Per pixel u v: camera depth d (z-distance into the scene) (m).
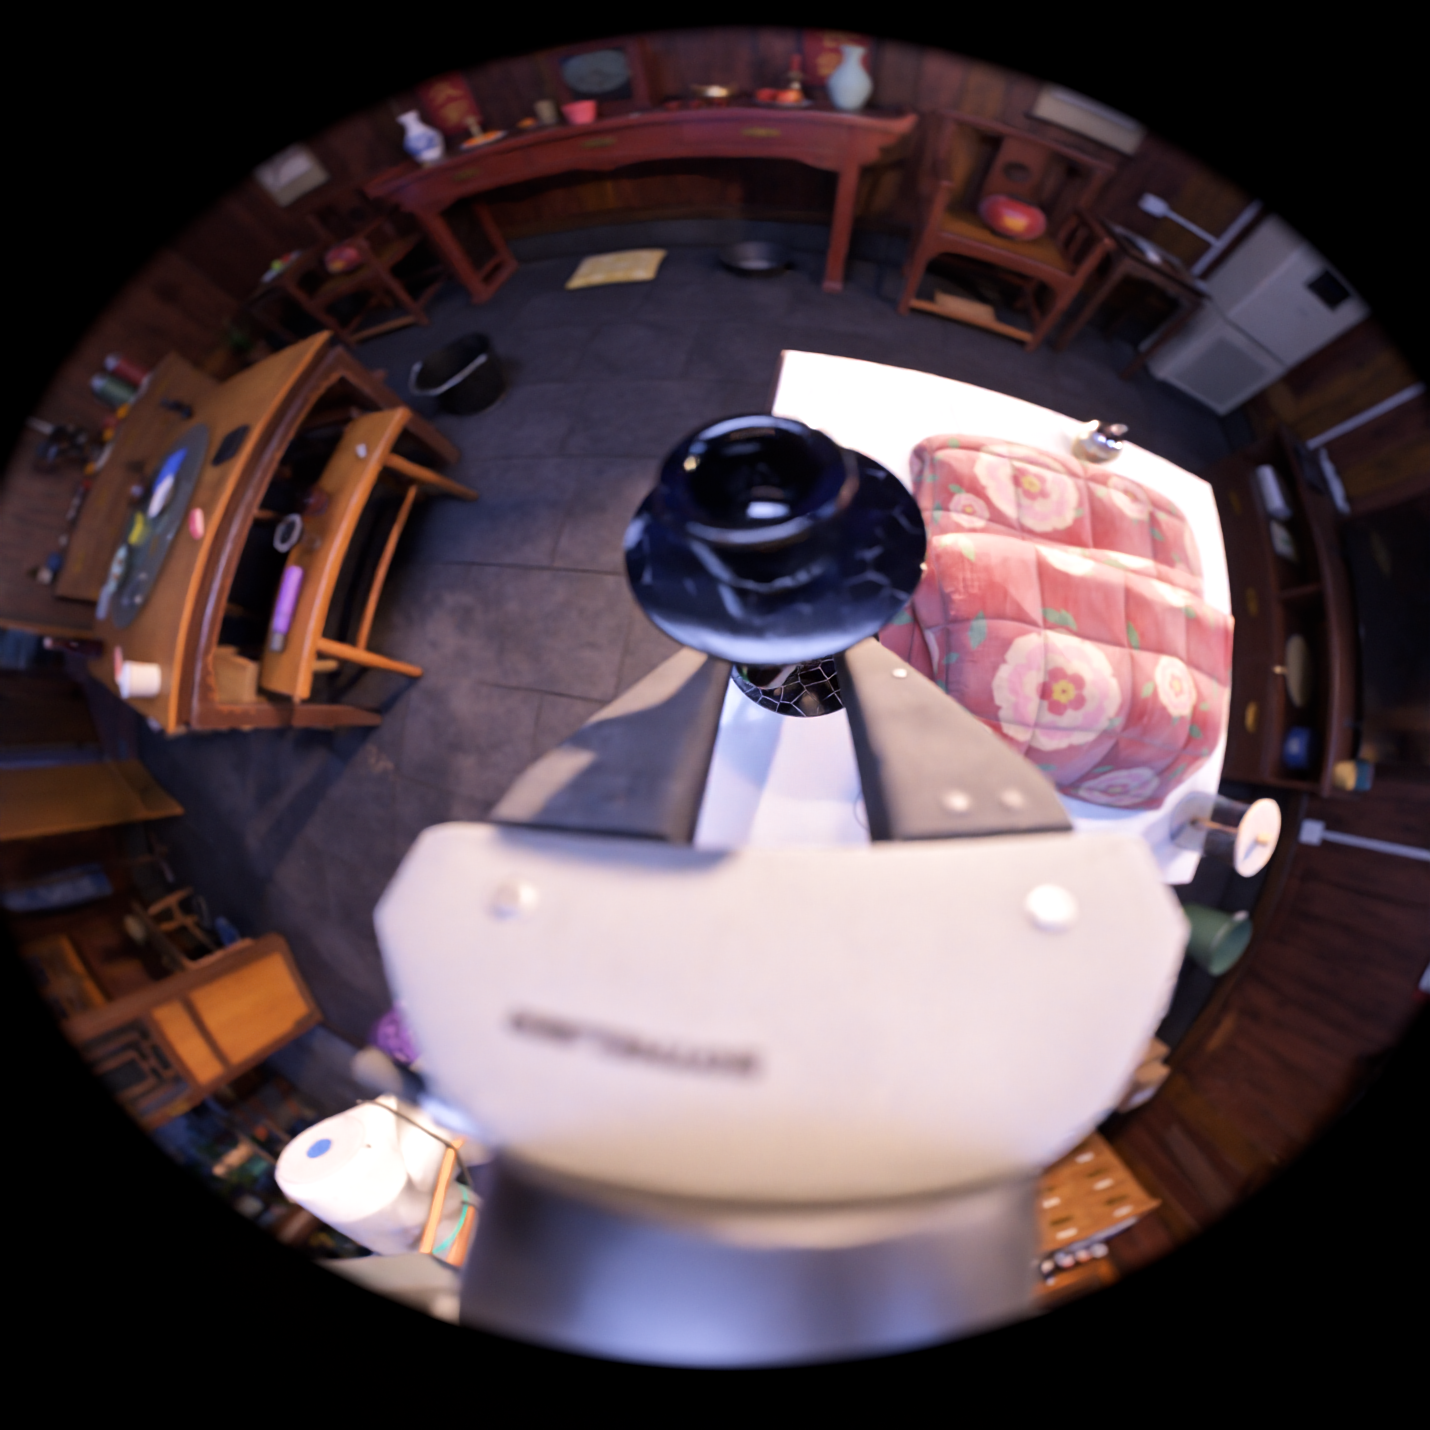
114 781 1.015
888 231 1.057
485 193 0.782
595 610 1.250
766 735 0.482
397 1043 0.860
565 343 1.306
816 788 0.477
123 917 0.830
